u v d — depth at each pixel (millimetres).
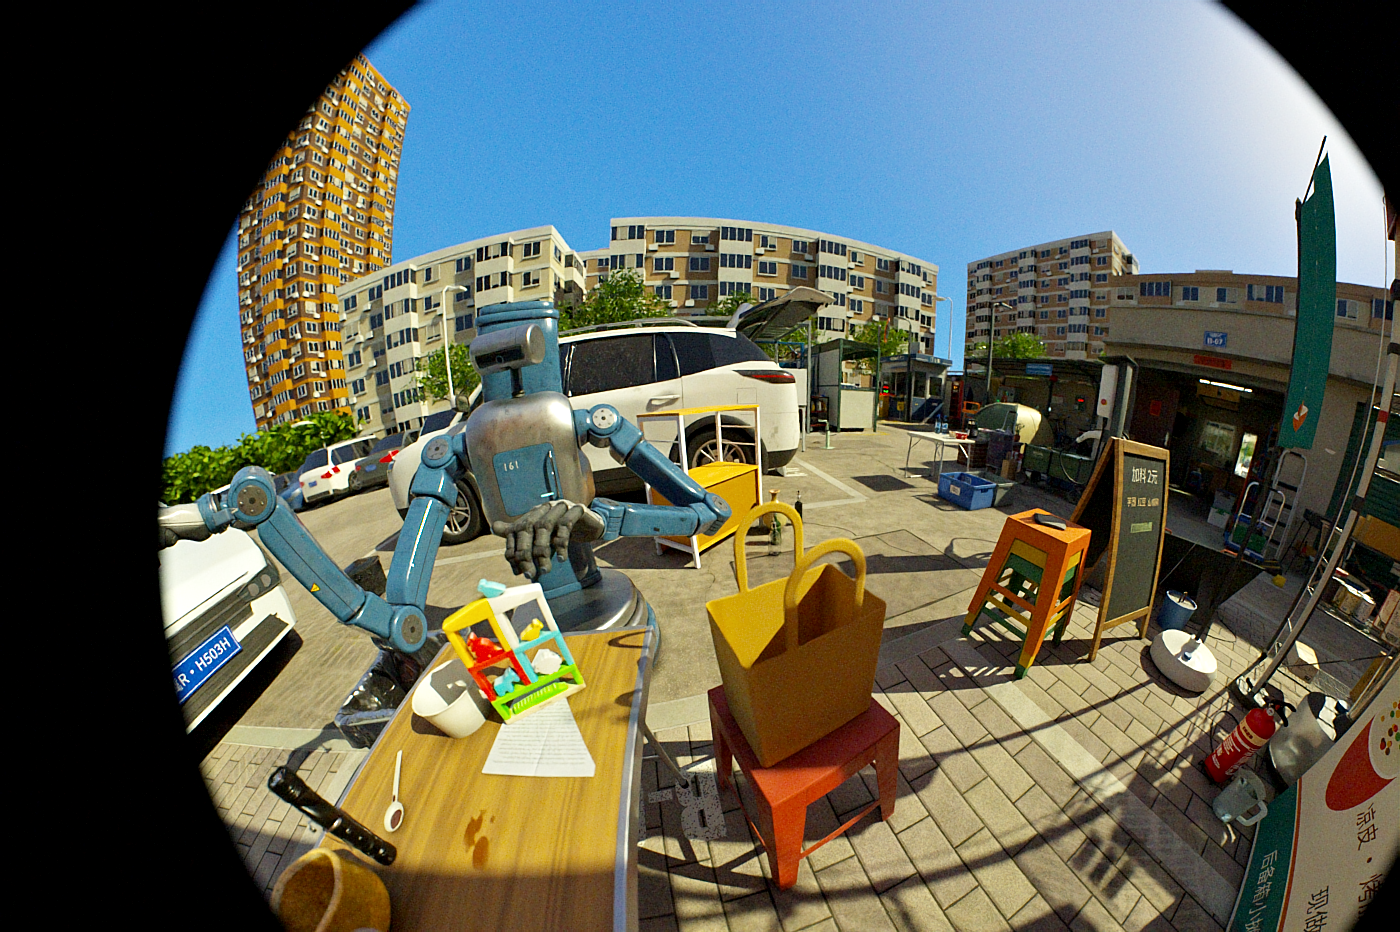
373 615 304
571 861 188
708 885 488
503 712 300
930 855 562
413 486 464
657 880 474
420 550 454
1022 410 5932
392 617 355
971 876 497
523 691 323
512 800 222
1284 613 1064
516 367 618
